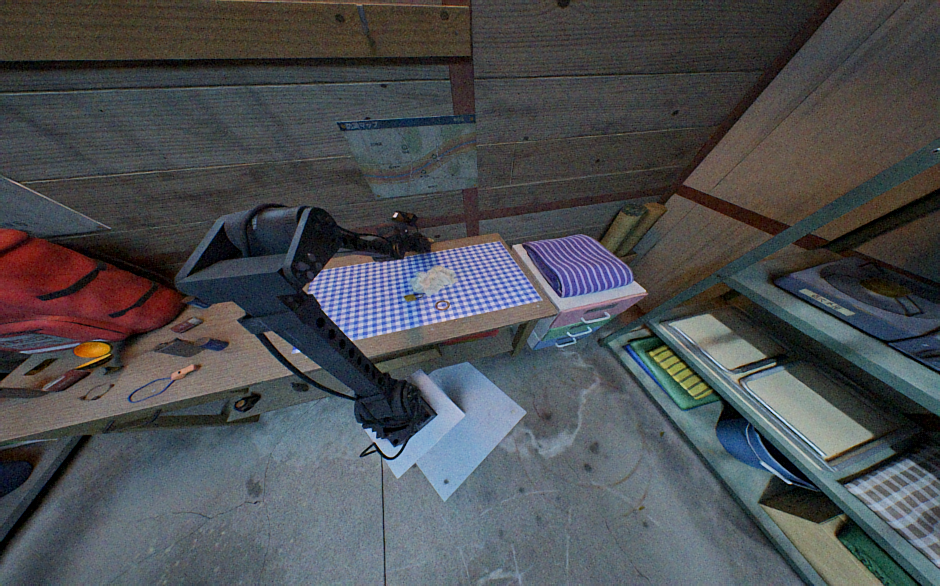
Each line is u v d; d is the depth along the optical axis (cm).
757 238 91.7
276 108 51.6
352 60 48.1
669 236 124.8
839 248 72.5
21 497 87.2
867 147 64.2
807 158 74.3
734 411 105.7
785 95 74.5
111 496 93.4
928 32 53.0
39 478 91.2
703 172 101.5
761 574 77.5
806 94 70.8
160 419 79.3
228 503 91.6
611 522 86.6
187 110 48.4
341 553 81.9
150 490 94.6
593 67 60.2
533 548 82.2
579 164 86.0
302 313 21.2
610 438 105.9
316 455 102.5
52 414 52.7
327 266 90.3
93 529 86.8
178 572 79.2
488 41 50.9
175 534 85.7
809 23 64.0
